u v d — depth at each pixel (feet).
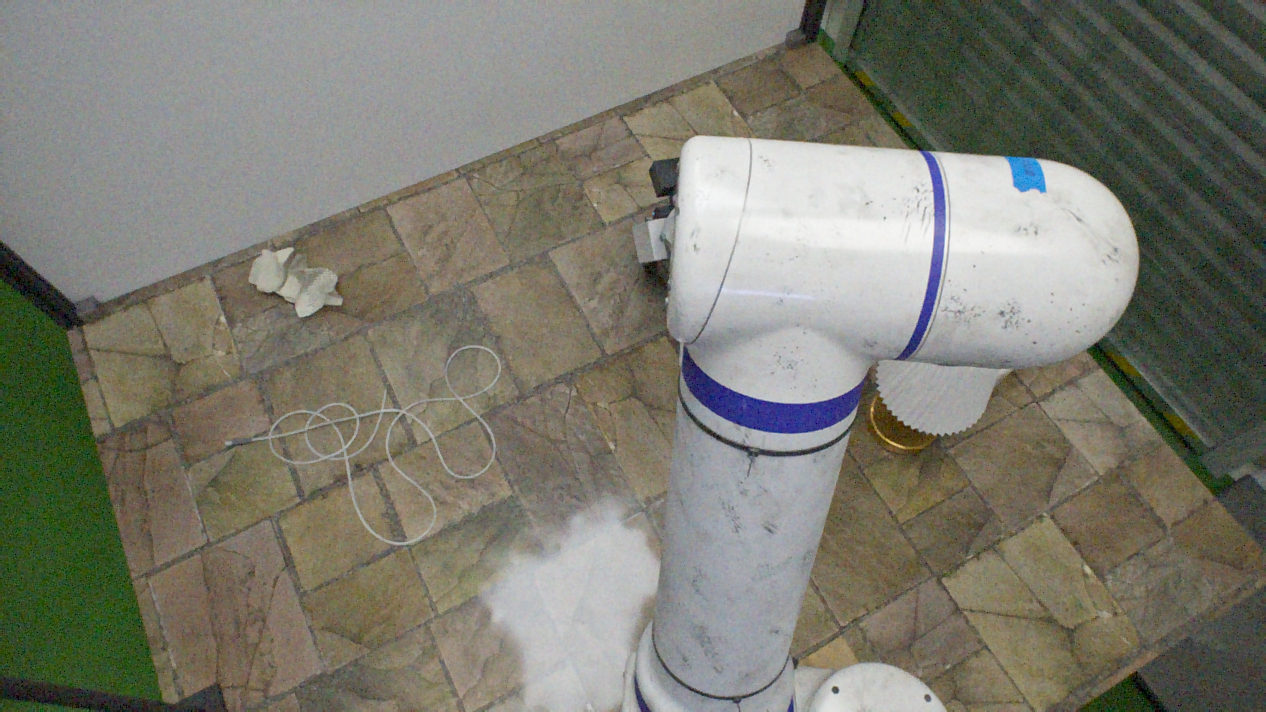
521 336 4.476
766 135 5.175
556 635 3.776
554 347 4.451
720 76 5.393
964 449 4.248
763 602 2.170
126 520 3.964
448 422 4.237
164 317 4.469
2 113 3.428
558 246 4.751
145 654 6.288
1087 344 1.650
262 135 4.124
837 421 1.833
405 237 4.749
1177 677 6.226
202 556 3.896
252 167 4.252
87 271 4.282
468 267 4.669
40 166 3.694
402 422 4.230
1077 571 3.978
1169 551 4.036
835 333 1.634
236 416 4.220
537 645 3.754
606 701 3.655
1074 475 4.200
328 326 4.472
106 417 4.199
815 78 5.408
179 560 3.885
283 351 4.396
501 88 4.645
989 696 3.711
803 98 5.325
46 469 6.924
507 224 4.811
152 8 3.375
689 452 1.979
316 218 4.761
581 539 3.980
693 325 1.648
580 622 3.805
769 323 1.624
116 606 6.441
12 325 7.525
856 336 1.637
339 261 4.663
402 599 3.830
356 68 4.073
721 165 1.586
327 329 4.463
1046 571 3.974
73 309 4.391
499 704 3.638
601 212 4.869
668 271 4.694
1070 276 1.544
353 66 4.056
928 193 1.565
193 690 3.633
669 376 4.391
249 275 4.565
